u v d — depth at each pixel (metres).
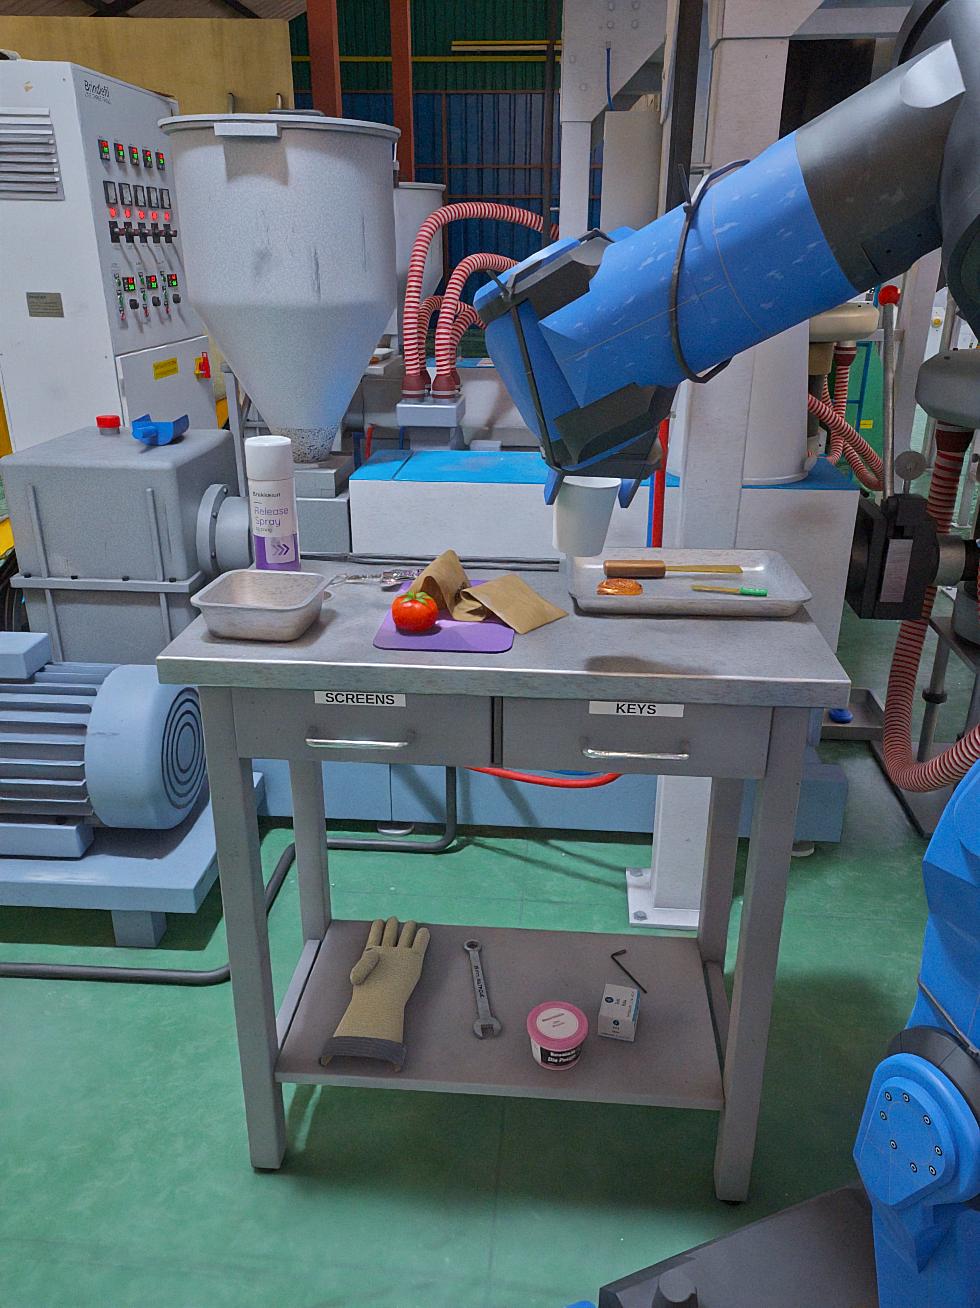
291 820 2.465
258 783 2.325
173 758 2.023
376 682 1.169
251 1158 1.525
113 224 2.893
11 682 2.030
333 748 1.236
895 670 2.606
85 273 2.833
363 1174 1.537
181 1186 1.519
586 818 2.344
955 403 2.137
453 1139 1.596
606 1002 1.551
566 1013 1.507
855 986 1.930
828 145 0.496
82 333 2.896
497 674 1.153
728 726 1.185
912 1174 0.845
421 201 4.098
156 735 1.948
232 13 14.038
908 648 2.595
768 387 2.150
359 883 2.224
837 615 2.289
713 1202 1.498
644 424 0.610
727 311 0.543
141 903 1.959
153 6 12.632
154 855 2.040
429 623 1.234
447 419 3.598
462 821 2.373
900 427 5.019
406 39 11.719
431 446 3.714
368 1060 1.493
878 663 3.419
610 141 2.644
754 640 1.239
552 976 1.664
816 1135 1.611
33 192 2.761
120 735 1.927
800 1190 1.519
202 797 2.252
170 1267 1.402
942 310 8.821
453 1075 1.467
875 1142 0.882
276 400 2.252
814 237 0.507
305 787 1.665
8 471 2.256
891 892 2.210
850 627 3.740
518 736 1.211
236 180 1.990
